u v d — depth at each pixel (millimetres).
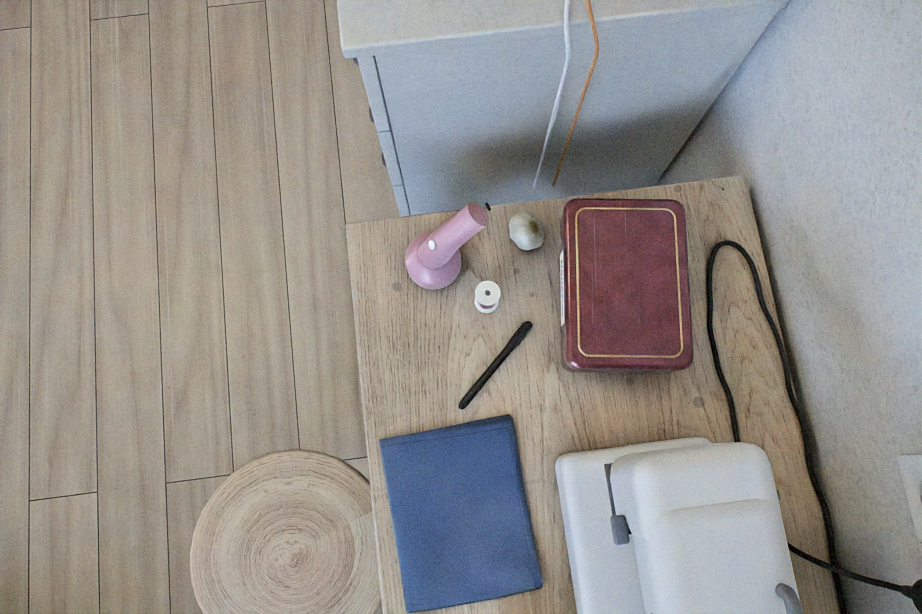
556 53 846
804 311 878
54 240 1706
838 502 854
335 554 1118
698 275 924
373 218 1720
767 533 584
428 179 1179
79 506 1574
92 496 1578
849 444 814
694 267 926
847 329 788
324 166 1749
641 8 778
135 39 1823
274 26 1832
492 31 773
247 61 1810
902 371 701
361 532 1125
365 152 1757
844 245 774
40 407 1620
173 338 1655
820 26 767
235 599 1103
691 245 933
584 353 831
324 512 1132
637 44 850
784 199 893
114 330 1659
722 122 1050
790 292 908
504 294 918
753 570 577
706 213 942
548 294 918
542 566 846
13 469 1591
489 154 1111
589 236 863
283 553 1118
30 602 1531
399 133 1000
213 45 1820
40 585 1538
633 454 676
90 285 1683
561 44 828
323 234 1711
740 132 994
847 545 846
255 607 1101
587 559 771
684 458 606
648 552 598
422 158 1094
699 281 922
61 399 1624
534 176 1227
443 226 829
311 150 1758
